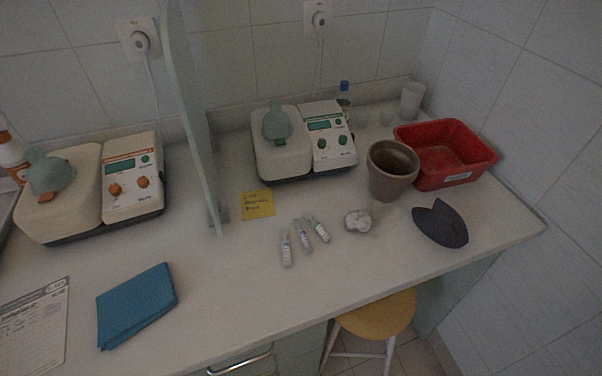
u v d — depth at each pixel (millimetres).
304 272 506
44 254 528
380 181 564
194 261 519
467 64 711
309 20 682
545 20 527
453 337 969
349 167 661
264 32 676
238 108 761
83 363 407
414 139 726
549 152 565
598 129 481
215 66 688
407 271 507
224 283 491
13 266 511
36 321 445
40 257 524
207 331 437
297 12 671
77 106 640
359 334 720
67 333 434
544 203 593
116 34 579
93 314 454
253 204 613
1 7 495
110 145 606
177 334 434
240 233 562
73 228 511
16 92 584
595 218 509
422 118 847
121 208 535
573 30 488
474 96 710
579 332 571
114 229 567
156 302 457
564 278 582
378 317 735
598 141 484
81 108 645
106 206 533
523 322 694
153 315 444
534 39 551
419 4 761
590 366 560
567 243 564
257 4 632
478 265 754
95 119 671
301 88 807
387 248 540
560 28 506
